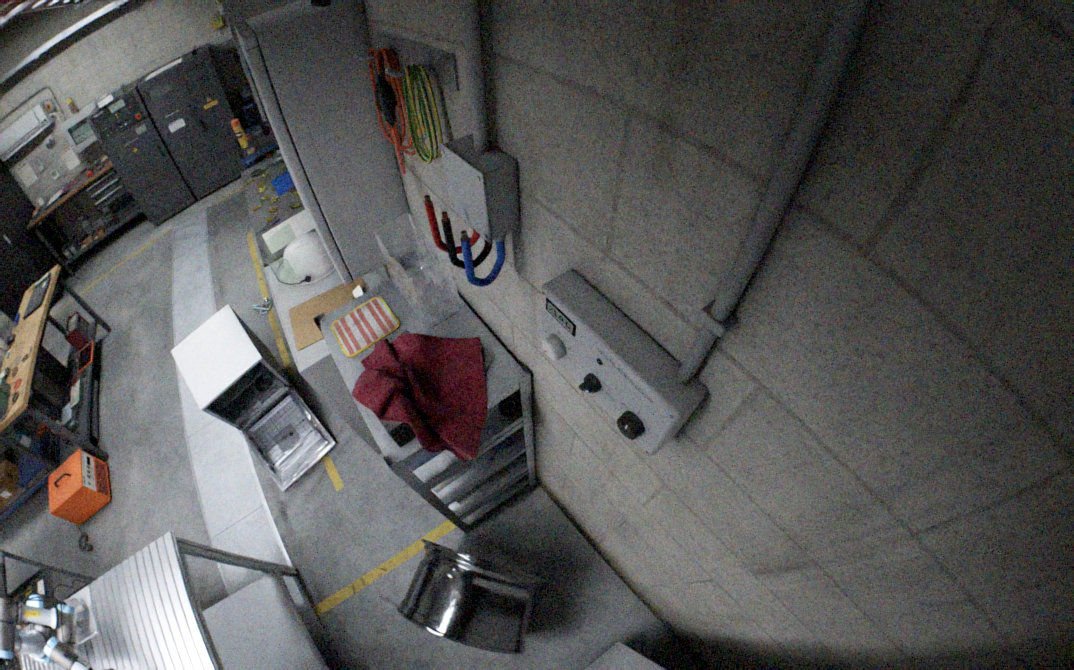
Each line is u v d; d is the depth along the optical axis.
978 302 0.180
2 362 1.185
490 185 0.562
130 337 2.291
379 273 1.523
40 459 1.247
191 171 3.130
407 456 0.885
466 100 0.584
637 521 0.979
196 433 1.891
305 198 0.931
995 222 0.151
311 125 0.813
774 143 0.260
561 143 0.465
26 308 1.423
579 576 1.614
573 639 1.442
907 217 0.203
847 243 0.252
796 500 0.434
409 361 1.004
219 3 2.651
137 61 2.392
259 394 1.896
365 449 1.939
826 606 0.467
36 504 1.344
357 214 1.076
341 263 1.146
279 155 2.187
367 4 0.674
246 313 2.460
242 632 1.142
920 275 0.212
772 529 0.505
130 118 2.308
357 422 1.640
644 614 1.504
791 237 0.291
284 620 1.212
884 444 0.293
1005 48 0.098
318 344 1.313
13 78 1.326
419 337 1.010
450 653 1.383
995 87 0.115
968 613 0.240
